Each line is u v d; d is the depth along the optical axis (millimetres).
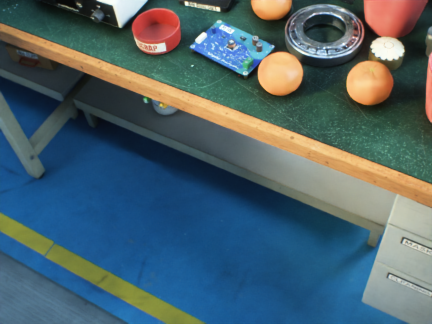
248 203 1635
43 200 1702
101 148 1796
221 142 1593
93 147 1801
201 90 852
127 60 903
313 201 1475
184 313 1463
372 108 805
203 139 1604
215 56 877
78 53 922
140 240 1597
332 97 823
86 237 1617
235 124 825
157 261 1555
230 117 819
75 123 1865
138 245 1588
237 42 891
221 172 1705
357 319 1415
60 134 1843
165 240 1590
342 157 762
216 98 841
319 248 1536
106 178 1728
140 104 1699
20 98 1951
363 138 777
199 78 867
